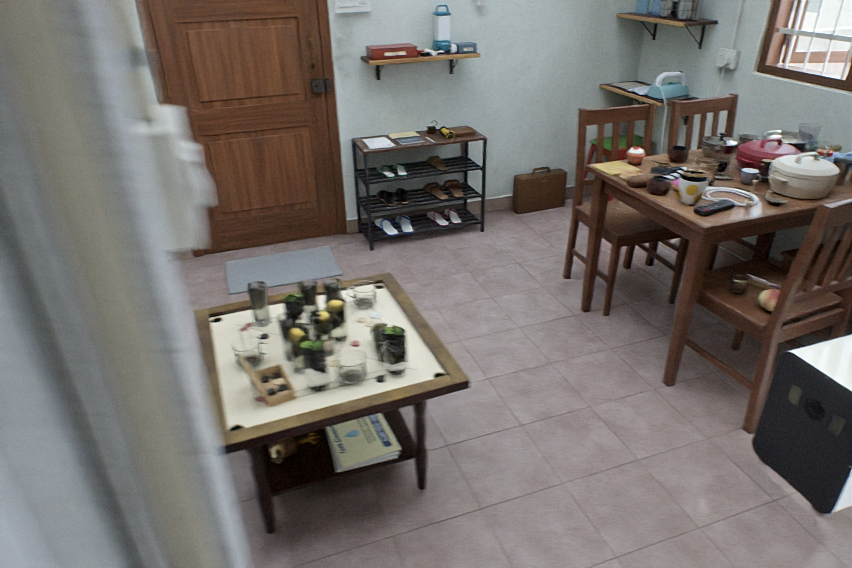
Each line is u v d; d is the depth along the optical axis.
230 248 3.707
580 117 2.933
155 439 0.413
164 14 3.033
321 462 1.974
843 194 2.358
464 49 3.449
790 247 3.218
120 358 0.378
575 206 3.112
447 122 3.806
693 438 2.259
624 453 2.198
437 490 2.063
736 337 2.713
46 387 0.332
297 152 3.579
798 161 2.318
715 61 3.467
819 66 6.442
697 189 2.233
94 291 0.353
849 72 2.791
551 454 2.200
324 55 3.376
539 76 3.875
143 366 0.386
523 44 3.740
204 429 0.430
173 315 0.382
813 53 3.170
